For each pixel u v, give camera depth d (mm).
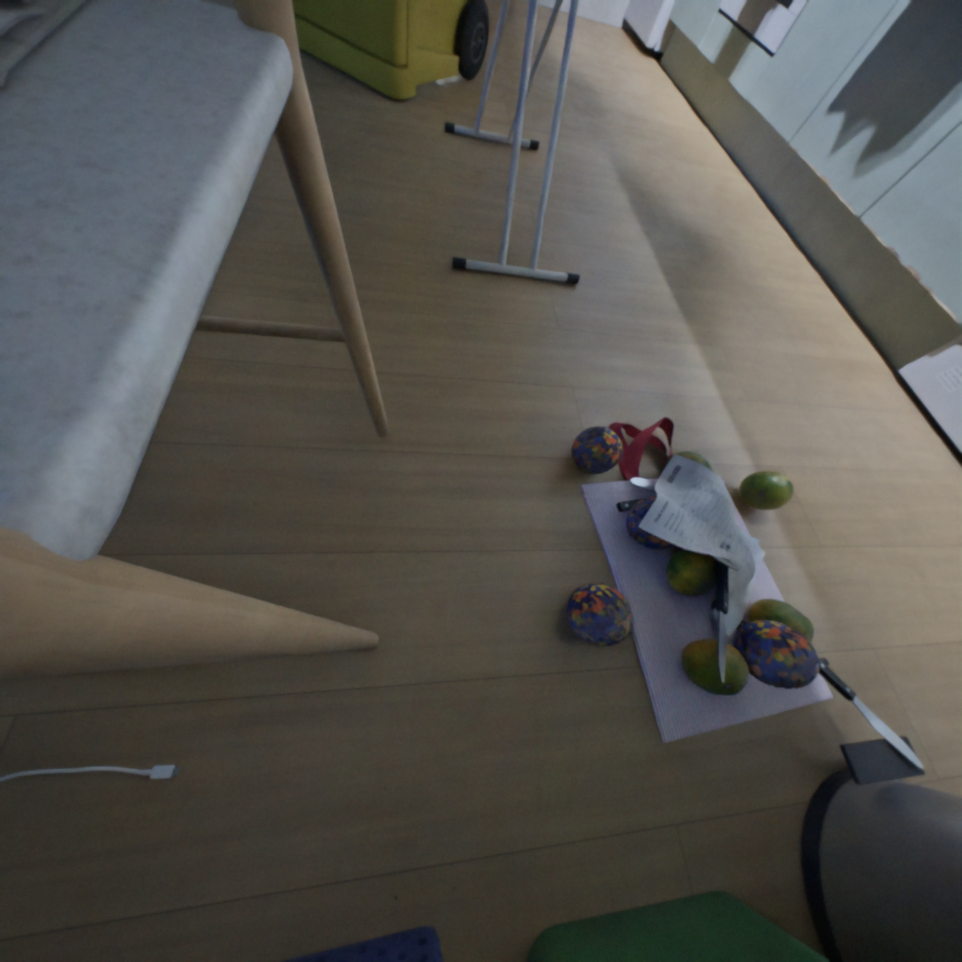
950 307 858
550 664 497
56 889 335
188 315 114
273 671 439
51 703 391
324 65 1232
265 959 338
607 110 1519
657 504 534
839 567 659
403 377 680
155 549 476
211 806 377
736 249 1154
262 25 192
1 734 374
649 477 675
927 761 528
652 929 365
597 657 513
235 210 142
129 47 161
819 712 533
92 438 82
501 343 768
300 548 509
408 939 347
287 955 341
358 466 581
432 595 511
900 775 458
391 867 380
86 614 79
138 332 97
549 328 818
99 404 86
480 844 401
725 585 494
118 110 138
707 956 329
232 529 504
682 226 1160
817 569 648
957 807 393
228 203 137
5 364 85
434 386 683
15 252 100
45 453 77
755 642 464
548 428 686
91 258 103
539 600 535
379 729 431
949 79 867
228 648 139
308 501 541
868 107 1021
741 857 437
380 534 537
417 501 572
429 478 594
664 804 448
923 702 569
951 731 555
